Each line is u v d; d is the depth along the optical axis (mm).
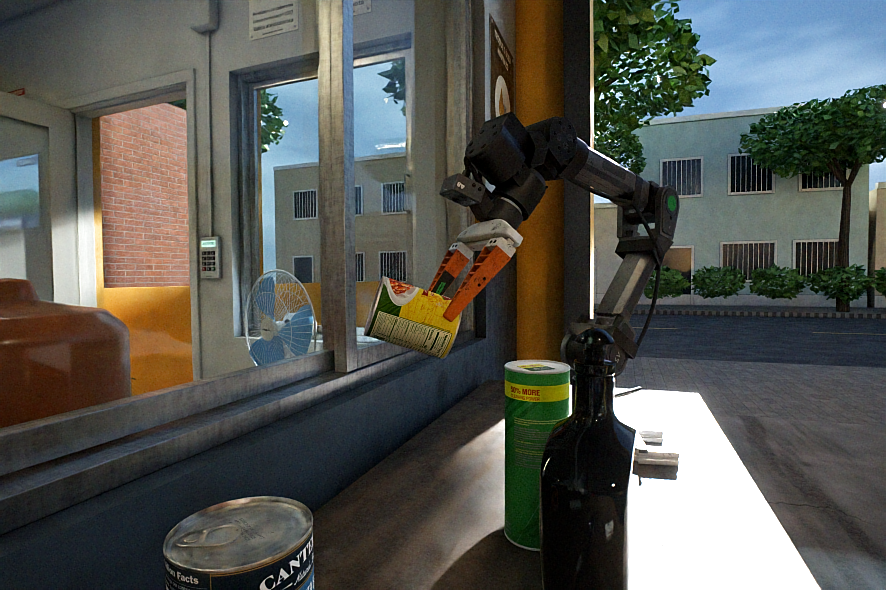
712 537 477
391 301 543
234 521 308
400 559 447
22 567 289
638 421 867
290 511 321
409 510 543
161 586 381
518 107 1642
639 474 635
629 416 899
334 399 657
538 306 1646
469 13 1256
